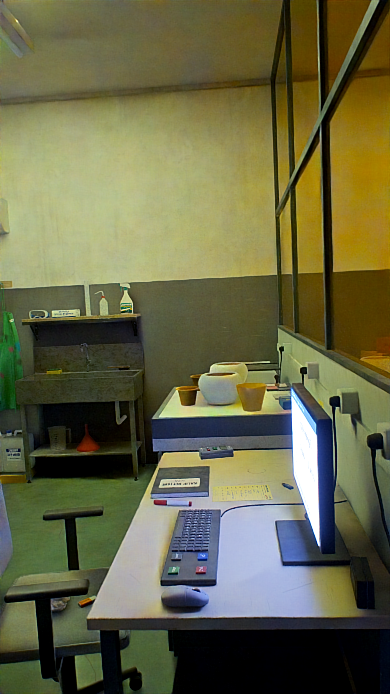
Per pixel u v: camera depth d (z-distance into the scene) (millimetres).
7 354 4636
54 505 3876
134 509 3725
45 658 1478
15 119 4546
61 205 4596
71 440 4809
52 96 4506
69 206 4592
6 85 4272
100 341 4696
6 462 4520
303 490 1480
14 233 4648
